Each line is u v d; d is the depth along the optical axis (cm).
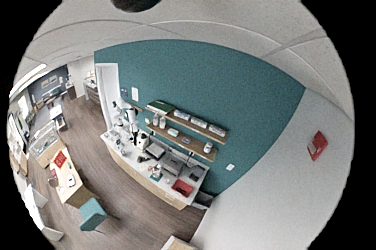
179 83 104.1
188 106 113.2
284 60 28.5
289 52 17.4
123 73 136.9
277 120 70.8
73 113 331.8
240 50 59.6
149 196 181.4
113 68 208.5
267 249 15.4
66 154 126.0
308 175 24.4
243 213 67.8
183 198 113.0
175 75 101.4
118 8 6.9
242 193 95.1
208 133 96.6
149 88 127.1
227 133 101.2
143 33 56.3
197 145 122.8
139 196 176.7
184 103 113.7
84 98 449.2
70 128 263.9
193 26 34.5
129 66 124.1
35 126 184.1
